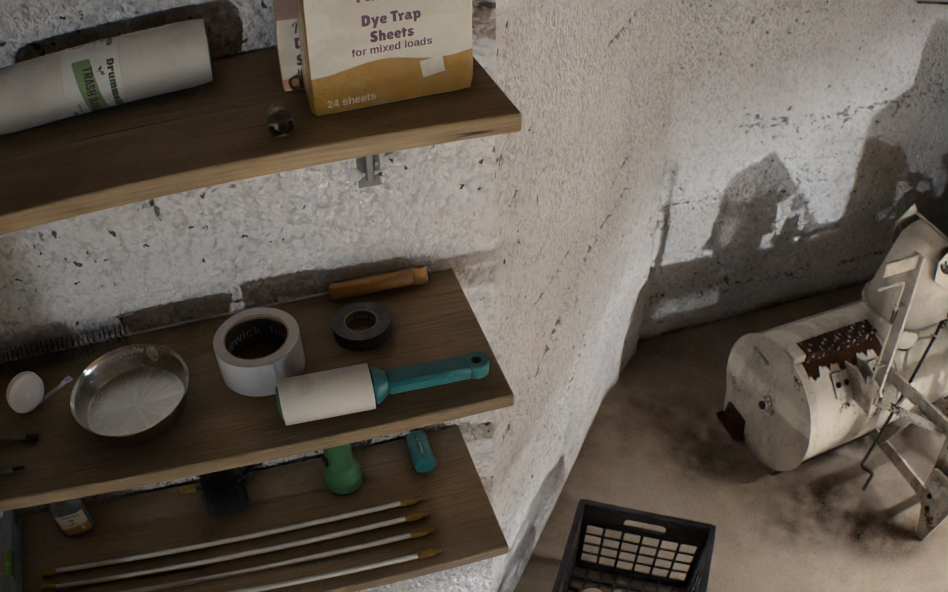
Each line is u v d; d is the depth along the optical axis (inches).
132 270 36.61
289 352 35.22
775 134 90.27
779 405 82.65
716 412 94.29
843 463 88.02
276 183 36.41
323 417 33.89
